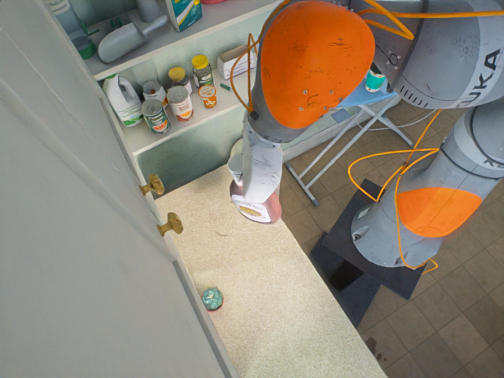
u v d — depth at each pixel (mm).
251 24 1190
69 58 489
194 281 993
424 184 683
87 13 875
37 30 347
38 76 220
